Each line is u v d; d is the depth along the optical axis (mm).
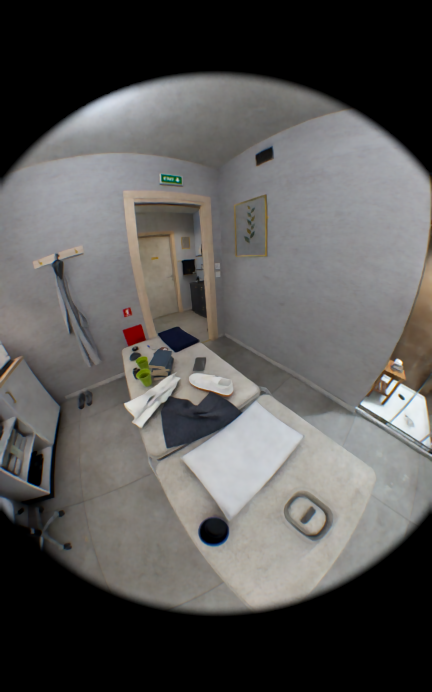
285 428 529
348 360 1081
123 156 705
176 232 3017
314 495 318
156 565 288
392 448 665
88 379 1516
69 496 513
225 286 2194
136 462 909
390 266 574
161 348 1232
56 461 714
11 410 475
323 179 626
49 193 502
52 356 1138
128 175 865
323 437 514
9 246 464
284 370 1790
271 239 1295
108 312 1430
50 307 987
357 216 605
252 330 2059
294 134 497
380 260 619
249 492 340
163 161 948
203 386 812
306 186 760
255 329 2003
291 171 761
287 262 1273
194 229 3187
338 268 912
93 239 1017
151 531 481
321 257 990
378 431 859
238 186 1242
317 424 1118
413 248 389
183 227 3048
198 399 773
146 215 2441
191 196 1348
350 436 926
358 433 923
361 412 1059
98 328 1417
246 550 203
